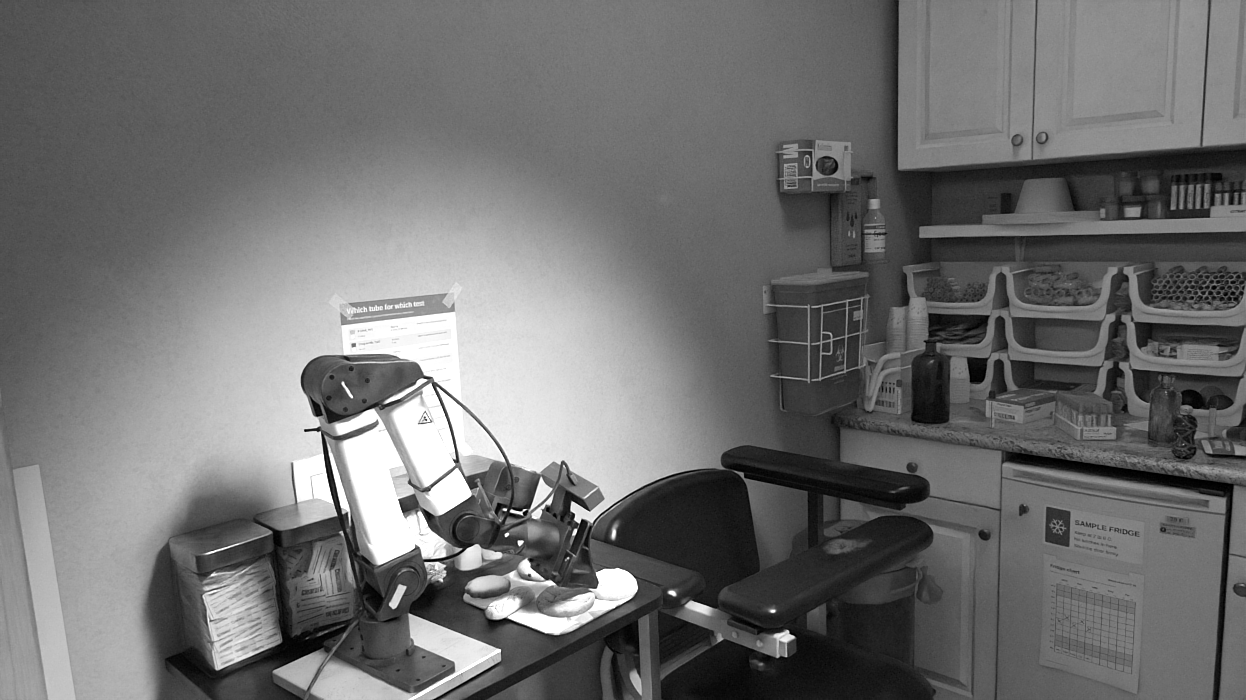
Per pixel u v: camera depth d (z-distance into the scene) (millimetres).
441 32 1450
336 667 1123
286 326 1295
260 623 1188
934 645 2384
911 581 2118
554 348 1689
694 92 1934
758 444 2224
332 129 1324
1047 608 2122
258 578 1181
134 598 1171
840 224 2370
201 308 1205
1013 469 2142
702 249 1997
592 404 1777
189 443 1207
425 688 1061
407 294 1441
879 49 2519
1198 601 1903
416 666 1096
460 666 1111
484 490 1201
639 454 1894
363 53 1351
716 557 1837
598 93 1722
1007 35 2316
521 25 1570
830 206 2383
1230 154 2278
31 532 1076
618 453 1845
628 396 1854
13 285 1045
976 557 2264
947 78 2435
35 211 1056
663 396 1937
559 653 1185
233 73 1212
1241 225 2120
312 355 1329
